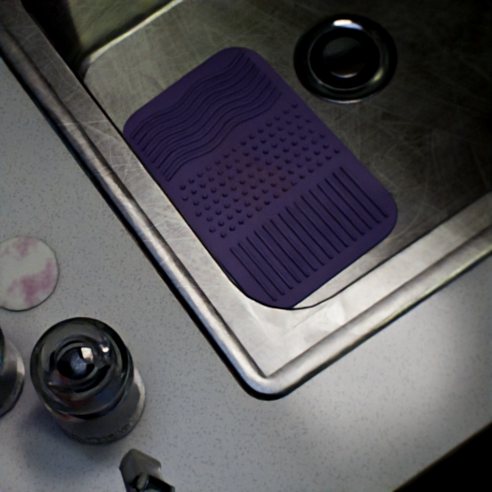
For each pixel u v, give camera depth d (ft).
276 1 3.699
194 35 3.693
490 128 3.475
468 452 4.372
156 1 3.704
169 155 3.554
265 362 2.741
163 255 2.851
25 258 2.891
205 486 2.671
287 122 3.542
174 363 2.774
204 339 2.784
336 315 2.757
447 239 2.786
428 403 2.673
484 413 2.651
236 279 3.403
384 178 3.463
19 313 2.860
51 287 2.860
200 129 3.573
